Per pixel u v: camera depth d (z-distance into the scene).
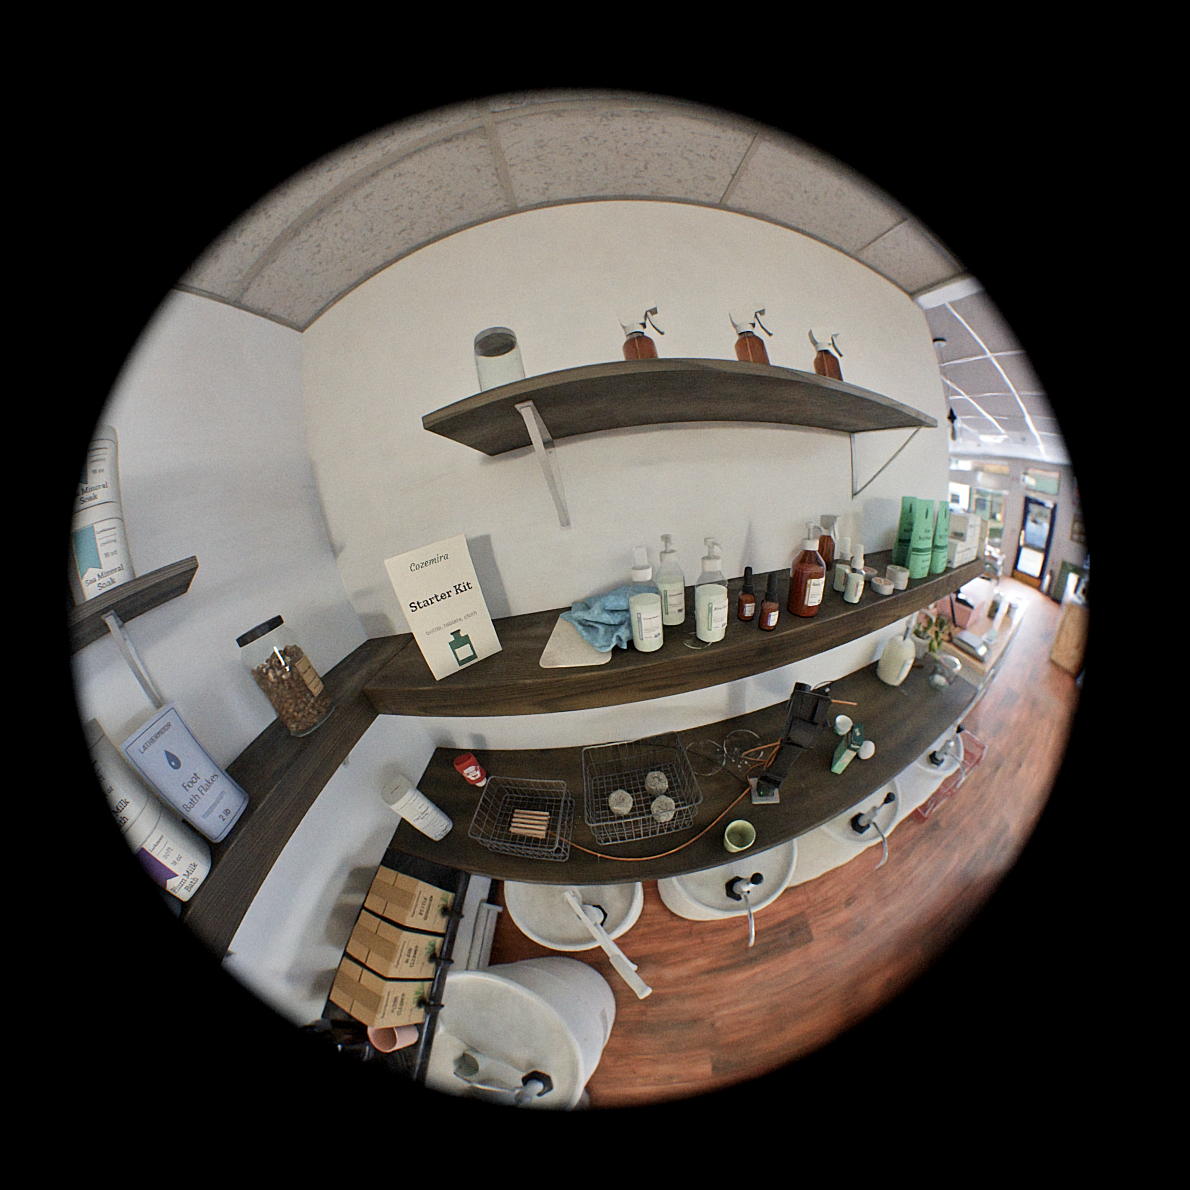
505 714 0.464
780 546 0.619
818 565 0.352
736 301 0.344
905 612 0.356
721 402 0.367
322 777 0.290
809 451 0.501
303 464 0.506
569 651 0.486
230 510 0.277
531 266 0.334
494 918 0.710
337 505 0.596
